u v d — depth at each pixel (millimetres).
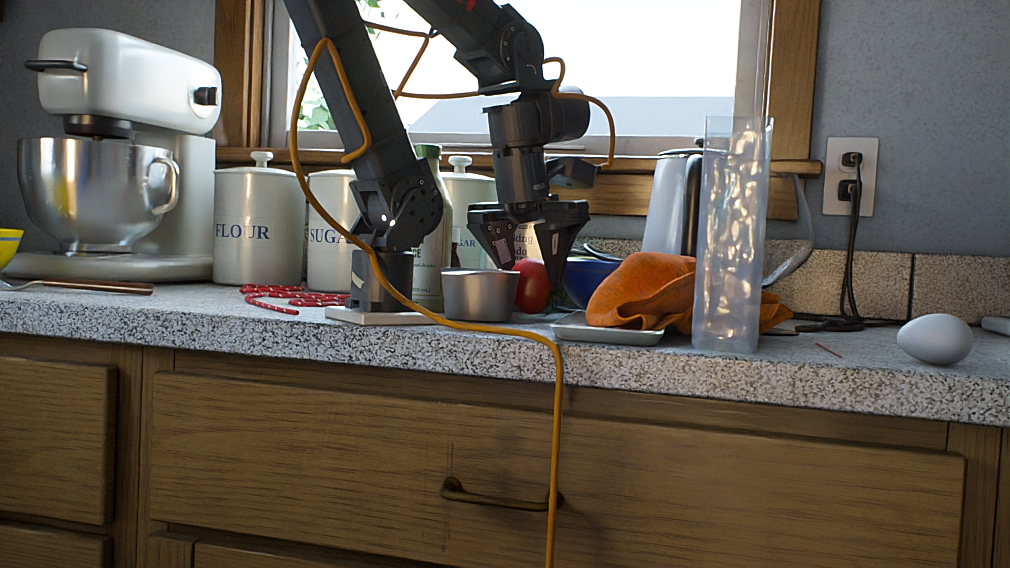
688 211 1073
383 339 799
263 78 1560
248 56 1526
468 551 795
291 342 825
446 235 986
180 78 1320
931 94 1237
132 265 1181
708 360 720
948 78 1230
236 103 1524
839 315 1264
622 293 871
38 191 1165
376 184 824
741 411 744
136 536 918
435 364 786
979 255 1214
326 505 833
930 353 714
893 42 1248
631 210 1345
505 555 785
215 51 1531
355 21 797
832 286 1265
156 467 883
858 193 1174
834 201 1273
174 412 875
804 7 1264
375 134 818
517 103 917
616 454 754
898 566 696
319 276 1227
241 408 854
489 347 771
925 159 1242
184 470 875
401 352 795
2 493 938
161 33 1578
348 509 826
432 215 852
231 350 843
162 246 1372
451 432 795
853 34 1262
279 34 1563
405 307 848
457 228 1103
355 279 842
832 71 1271
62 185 1155
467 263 1173
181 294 1075
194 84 1352
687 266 944
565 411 777
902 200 1252
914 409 679
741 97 1350
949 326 709
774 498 719
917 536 691
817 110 1279
